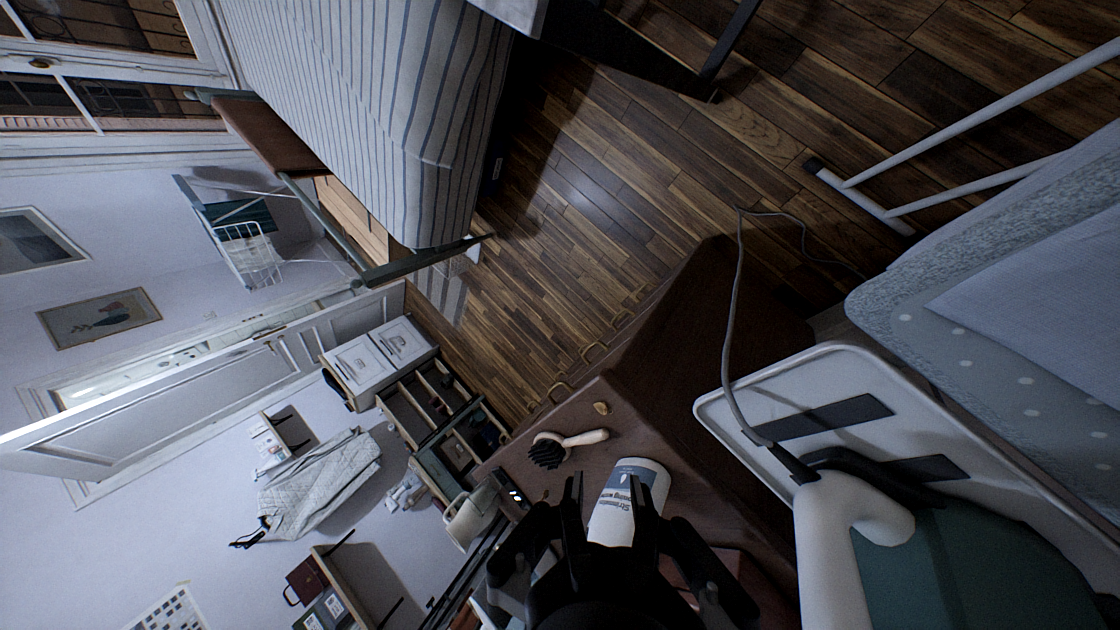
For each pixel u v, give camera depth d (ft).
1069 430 0.505
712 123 2.779
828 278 2.776
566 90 3.458
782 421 0.842
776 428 0.862
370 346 8.453
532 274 5.259
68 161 6.025
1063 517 0.586
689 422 1.355
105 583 5.326
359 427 7.842
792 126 2.470
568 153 3.799
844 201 2.483
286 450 6.940
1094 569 0.593
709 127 2.806
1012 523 0.620
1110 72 1.632
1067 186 0.421
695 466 1.163
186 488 6.375
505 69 2.904
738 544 1.184
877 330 0.606
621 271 4.114
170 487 6.293
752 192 2.832
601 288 4.461
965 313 0.510
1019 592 0.532
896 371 0.623
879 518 0.688
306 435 7.747
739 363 1.842
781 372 0.789
